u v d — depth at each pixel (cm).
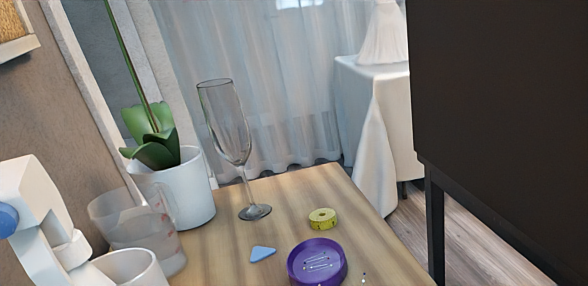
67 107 69.8
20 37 54.6
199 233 67.1
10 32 52.8
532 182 48.7
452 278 193.7
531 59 42.9
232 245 63.3
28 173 22.7
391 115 222.8
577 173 41.5
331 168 85.2
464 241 218.3
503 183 54.4
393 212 249.2
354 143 280.4
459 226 230.9
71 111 71.0
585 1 34.8
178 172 62.1
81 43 324.7
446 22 55.8
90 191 69.2
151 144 54.6
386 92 215.1
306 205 72.5
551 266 52.6
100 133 82.9
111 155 85.7
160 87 243.6
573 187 42.6
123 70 345.0
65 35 73.7
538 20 40.4
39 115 58.6
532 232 51.6
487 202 59.7
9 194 19.9
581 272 45.3
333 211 66.5
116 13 216.8
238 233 66.2
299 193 76.6
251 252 61.3
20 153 50.6
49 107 62.6
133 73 57.8
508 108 48.8
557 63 39.7
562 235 46.5
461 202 70.9
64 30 73.9
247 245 63.0
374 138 220.9
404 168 244.5
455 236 222.8
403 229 232.4
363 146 221.1
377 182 233.4
